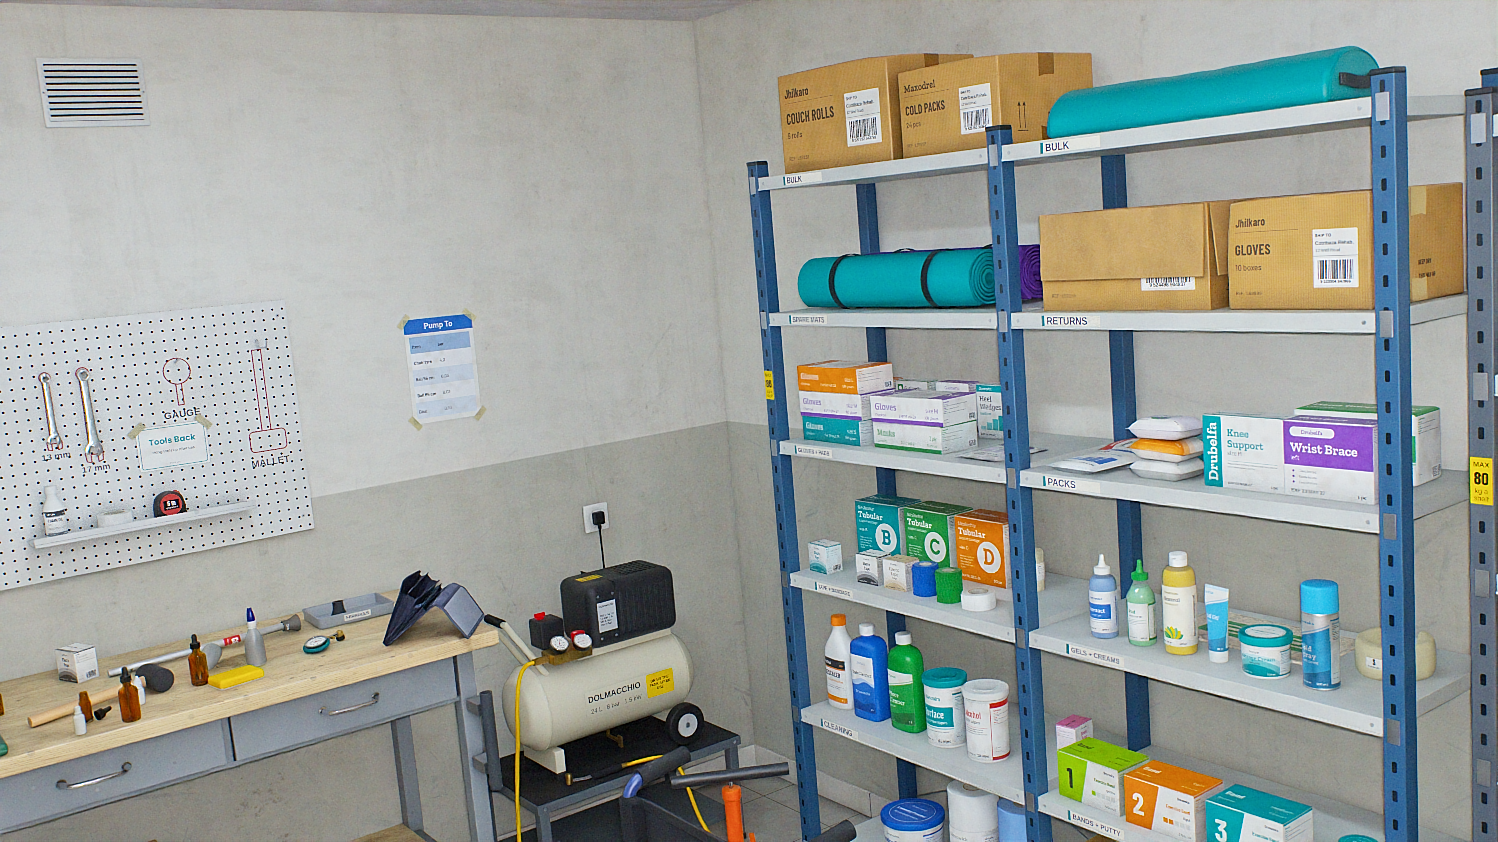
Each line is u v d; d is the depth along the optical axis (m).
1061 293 2.830
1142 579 2.815
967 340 3.582
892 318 3.187
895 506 3.619
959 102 3.009
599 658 3.942
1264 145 2.819
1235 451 2.569
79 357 3.320
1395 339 2.227
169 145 3.433
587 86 4.131
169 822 3.536
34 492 3.280
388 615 3.576
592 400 4.209
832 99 3.329
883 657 3.554
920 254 3.216
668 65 4.298
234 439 3.552
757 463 4.417
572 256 4.136
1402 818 2.343
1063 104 2.745
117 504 3.392
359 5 3.600
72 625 3.368
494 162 3.964
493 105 3.951
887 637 4.024
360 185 3.732
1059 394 3.359
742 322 4.368
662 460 4.377
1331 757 2.906
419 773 3.943
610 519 4.275
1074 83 3.038
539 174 4.053
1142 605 2.810
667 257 4.340
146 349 3.410
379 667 3.185
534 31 4.015
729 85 4.238
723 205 4.356
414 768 3.821
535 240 4.059
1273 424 2.496
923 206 3.638
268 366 3.592
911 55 3.214
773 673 4.522
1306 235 2.380
